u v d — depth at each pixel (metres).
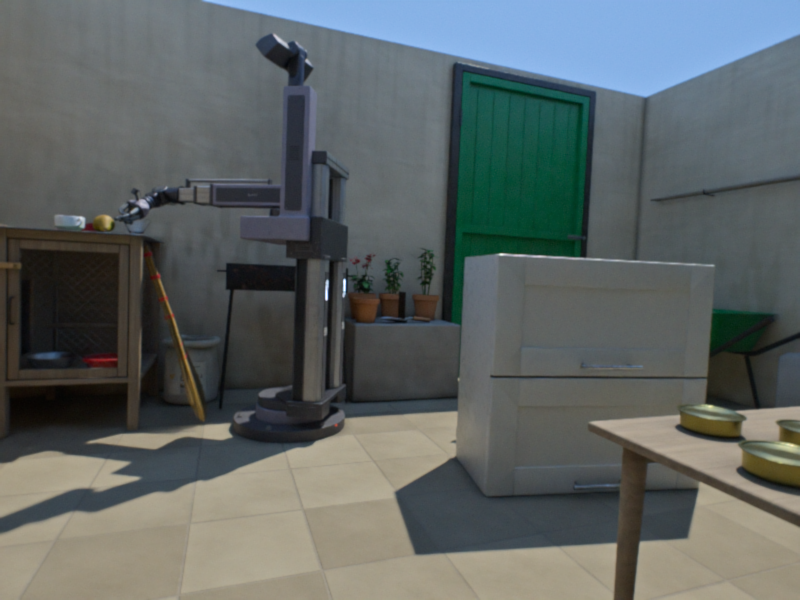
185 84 2.567
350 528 1.299
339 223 2.125
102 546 1.168
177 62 2.548
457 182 3.101
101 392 2.516
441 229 3.120
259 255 2.745
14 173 2.336
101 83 2.437
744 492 0.543
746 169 2.909
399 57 2.959
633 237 3.664
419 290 3.092
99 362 2.009
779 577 1.158
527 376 1.545
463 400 1.782
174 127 2.561
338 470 1.677
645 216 3.605
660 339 1.599
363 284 2.762
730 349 2.659
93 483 1.499
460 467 1.749
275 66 2.716
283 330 2.815
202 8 2.574
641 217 3.640
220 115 2.634
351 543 1.227
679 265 1.590
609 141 3.536
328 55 2.812
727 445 0.693
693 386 1.623
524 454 1.537
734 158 2.980
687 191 3.280
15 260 1.828
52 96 2.371
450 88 3.085
